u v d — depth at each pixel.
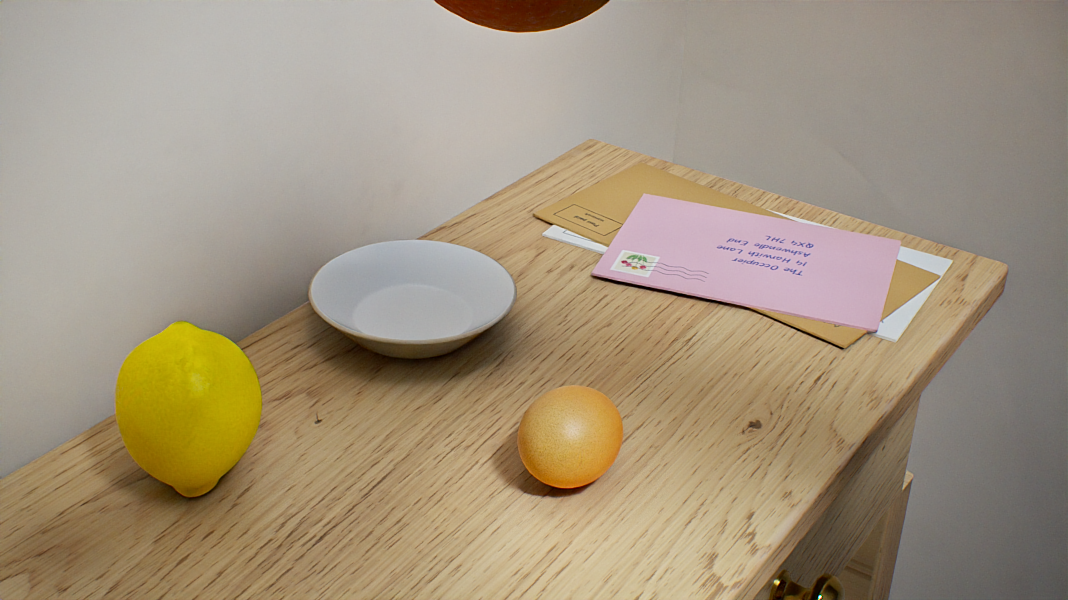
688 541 0.627
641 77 1.087
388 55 0.817
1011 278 1.052
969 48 1.006
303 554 0.607
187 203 0.715
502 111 0.936
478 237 0.869
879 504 0.866
